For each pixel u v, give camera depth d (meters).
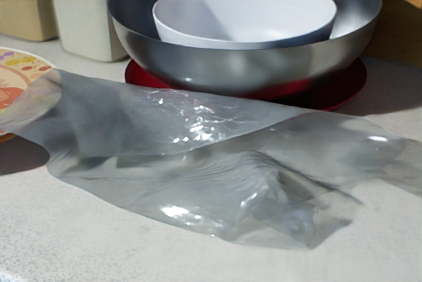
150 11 1.184
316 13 1.151
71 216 0.927
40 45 1.266
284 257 0.865
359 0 1.145
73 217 0.925
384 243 0.880
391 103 1.111
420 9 1.147
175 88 1.066
